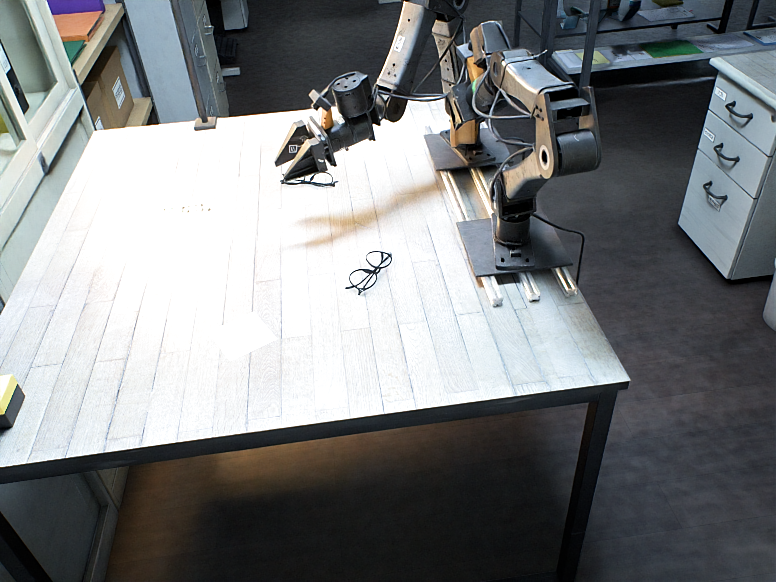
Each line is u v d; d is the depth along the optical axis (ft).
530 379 3.537
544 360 3.640
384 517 6.159
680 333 7.832
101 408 3.546
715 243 8.509
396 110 4.612
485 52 3.988
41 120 5.939
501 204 4.122
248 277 4.377
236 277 4.384
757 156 7.477
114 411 3.525
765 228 7.930
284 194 5.191
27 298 4.330
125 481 6.617
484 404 3.465
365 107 4.336
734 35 13.492
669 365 7.446
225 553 5.971
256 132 6.087
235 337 3.922
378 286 4.227
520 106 12.979
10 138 5.863
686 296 8.339
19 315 4.198
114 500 6.283
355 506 6.266
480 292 4.124
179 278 4.410
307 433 3.478
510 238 4.244
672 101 12.751
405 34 4.434
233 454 6.817
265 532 6.109
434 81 14.199
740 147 7.759
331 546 5.964
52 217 5.105
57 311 4.208
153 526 6.226
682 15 14.107
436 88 13.901
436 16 4.439
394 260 4.435
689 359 7.501
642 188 10.380
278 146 5.842
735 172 7.911
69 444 3.369
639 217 9.762
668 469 6.399
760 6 16.663
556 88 3.295
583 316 3.901
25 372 3.794
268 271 4.416
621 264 8.917
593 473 4.042
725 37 13.436
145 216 5.045
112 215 5.082
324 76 14.765
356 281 4.280
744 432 6.689
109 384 3.682
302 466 6.652
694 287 8.466
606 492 6.239
